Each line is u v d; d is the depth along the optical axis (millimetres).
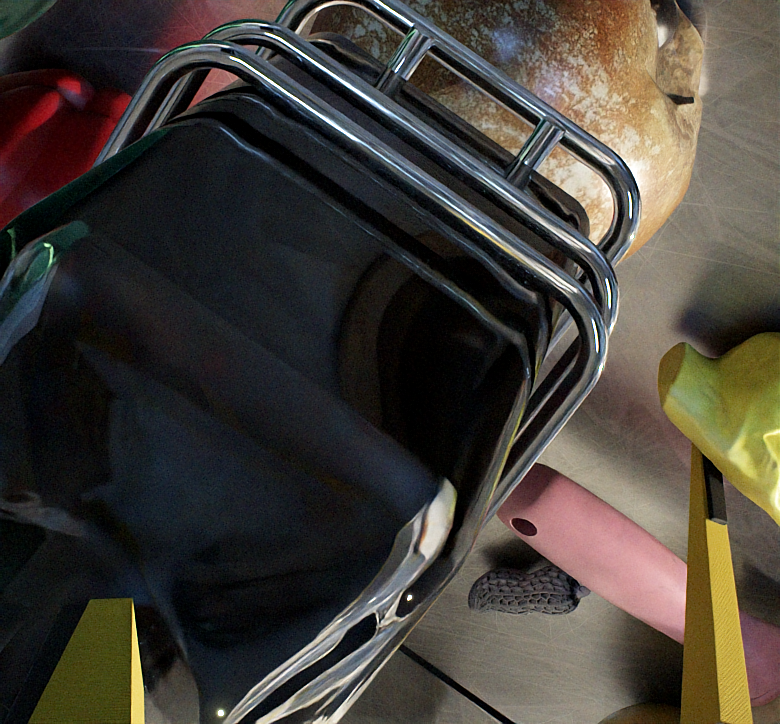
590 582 523
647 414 513
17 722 88
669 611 524
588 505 510
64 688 91
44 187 433
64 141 439
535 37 363
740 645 462
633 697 635
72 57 471
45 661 96
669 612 524
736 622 465
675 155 391
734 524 540
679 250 459
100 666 94
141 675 105
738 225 446
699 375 466
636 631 601
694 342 484
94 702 89
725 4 396
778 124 417
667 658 609
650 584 517
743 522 538
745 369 462
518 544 582
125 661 94
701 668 457
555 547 514
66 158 436
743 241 450
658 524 551
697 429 468
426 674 659
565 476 514
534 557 585
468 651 644
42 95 440
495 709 672
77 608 104
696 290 468
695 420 466
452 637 639
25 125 436
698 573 474
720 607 465
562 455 539
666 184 394
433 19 369
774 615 566
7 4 312
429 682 658
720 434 463
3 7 313
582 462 539
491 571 590
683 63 396
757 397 453
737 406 459
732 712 447
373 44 379
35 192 433
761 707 540
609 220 388
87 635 99
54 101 442
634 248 404
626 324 487
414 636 647
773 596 563
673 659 608
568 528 508
